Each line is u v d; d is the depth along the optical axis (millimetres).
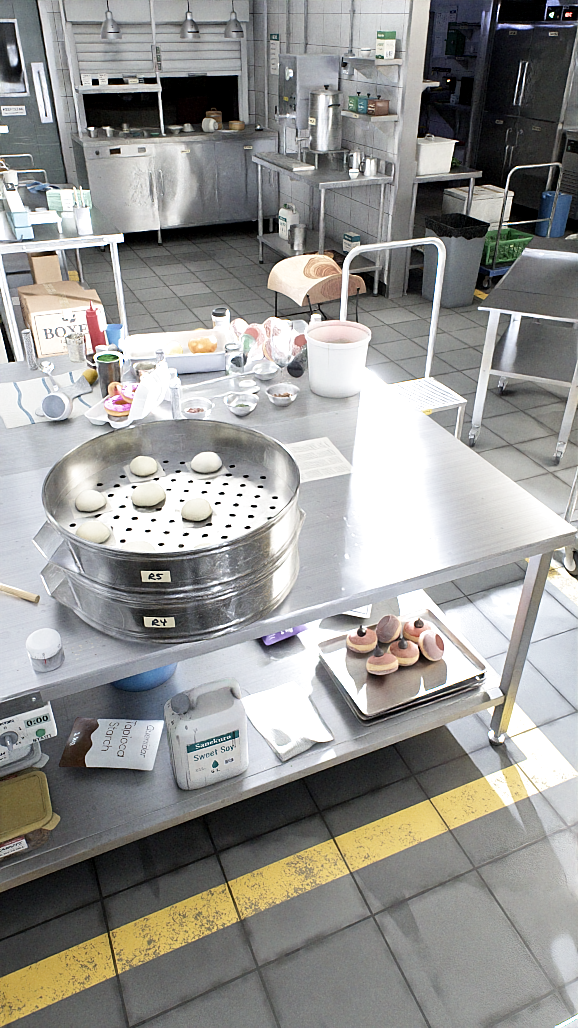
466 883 1847
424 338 4967
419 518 1778
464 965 1691
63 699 2058
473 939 1737
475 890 1832
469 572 1661
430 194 8933
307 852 1913
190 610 1365
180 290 5850
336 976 1671
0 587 1539
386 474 1950
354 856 1904
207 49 6720
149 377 2092
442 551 1668
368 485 1905
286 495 1593
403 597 2415
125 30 6414
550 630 2601
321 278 4555
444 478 1933
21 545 1691
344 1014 1609
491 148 7973
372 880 1852
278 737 1936
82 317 4023
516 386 4316
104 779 1842
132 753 1846
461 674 2069
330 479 1930
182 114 8091
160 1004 1626
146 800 1793
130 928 1758
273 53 6538
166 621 1373
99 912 1790
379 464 1994
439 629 2230
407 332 5062
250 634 1484
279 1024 1594
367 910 1791
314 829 1966
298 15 6003
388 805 2026
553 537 1716
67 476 1587
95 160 6321
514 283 3397
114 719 1936
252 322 5237
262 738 1944
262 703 2035
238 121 6916
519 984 1659
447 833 1957
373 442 2098
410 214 5410
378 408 2280
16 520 1775
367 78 5190
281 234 6237
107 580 1342
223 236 7279
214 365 2490
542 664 2465
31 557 1653
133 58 6520
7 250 3613
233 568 1349
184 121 8146
